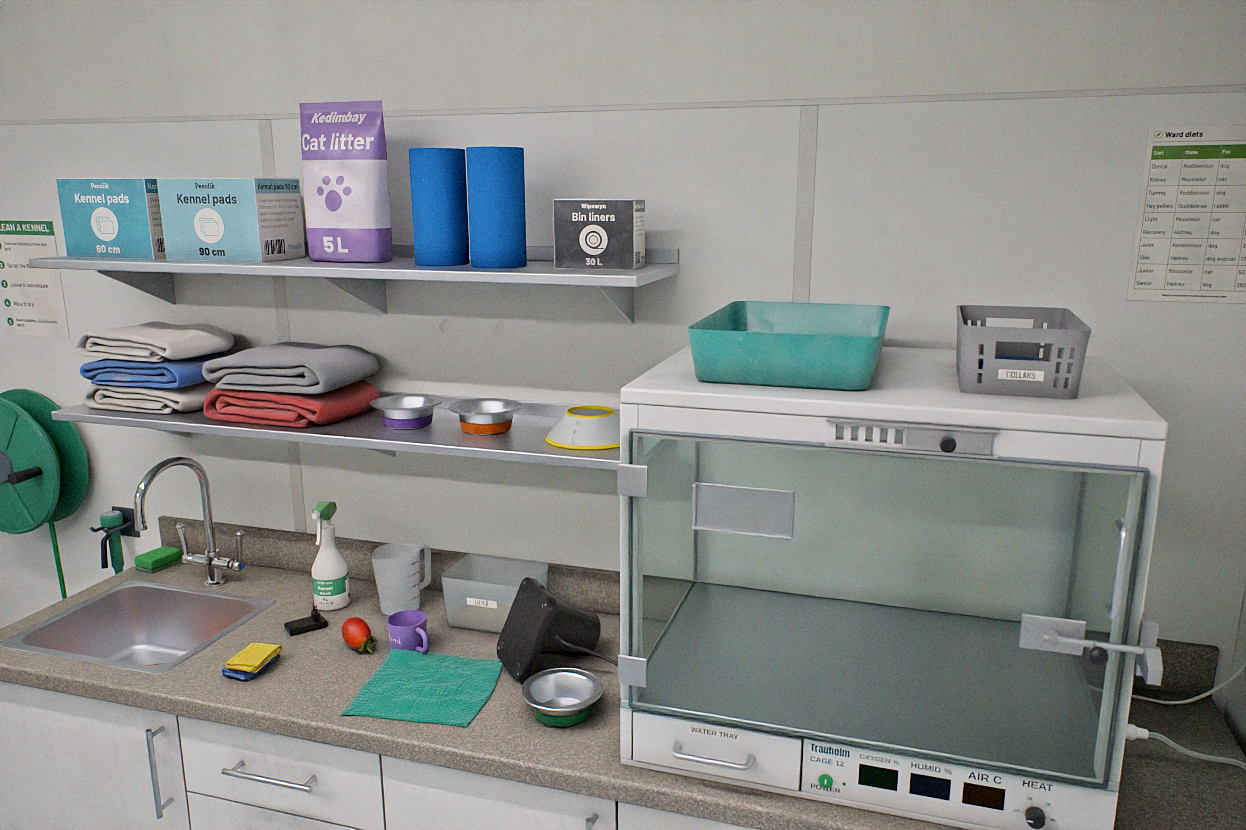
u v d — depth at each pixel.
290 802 1.806
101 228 2.067
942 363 1.627
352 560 2.330
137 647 2.331
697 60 1.828
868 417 1.328
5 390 2.570
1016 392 1.366
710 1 1.797
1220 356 1.674
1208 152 1.608
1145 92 1.616
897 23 1.709
